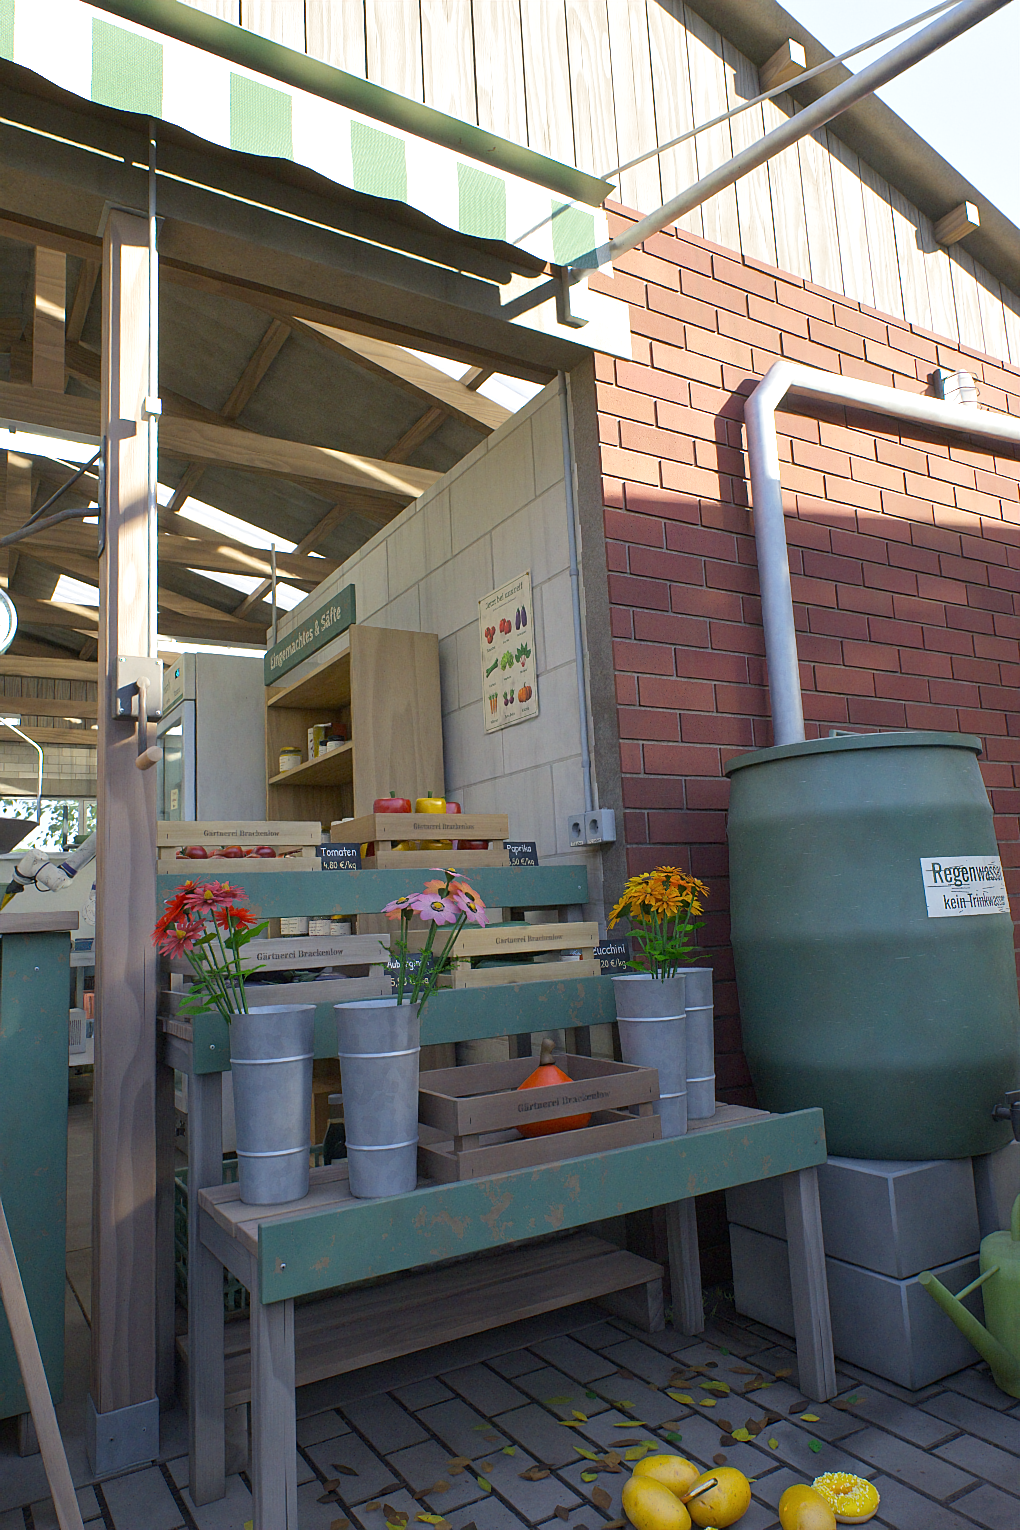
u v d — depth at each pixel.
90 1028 6.529
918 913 1.859
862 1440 1.563
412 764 3.052
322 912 2.033
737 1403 1.700
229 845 1.990
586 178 2.316
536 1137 1.495
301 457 4.095
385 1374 1.870
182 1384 1.780
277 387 5.058
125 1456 1.589
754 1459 1.526
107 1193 1.637
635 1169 1.530
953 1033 1.834
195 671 3.721
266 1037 1.425
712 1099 1.847
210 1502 1.480
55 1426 1.119
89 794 9.595
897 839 1.887
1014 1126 1.821
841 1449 1.545
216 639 6.351
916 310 3.242
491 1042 2.859
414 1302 1.904
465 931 1.856
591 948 2.009
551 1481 1.493
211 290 2.871
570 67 2.583
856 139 3.211
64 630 9.257
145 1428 1.609
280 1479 1.220
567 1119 1.634
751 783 2.085
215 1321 1.521
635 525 2.458
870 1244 1.784
